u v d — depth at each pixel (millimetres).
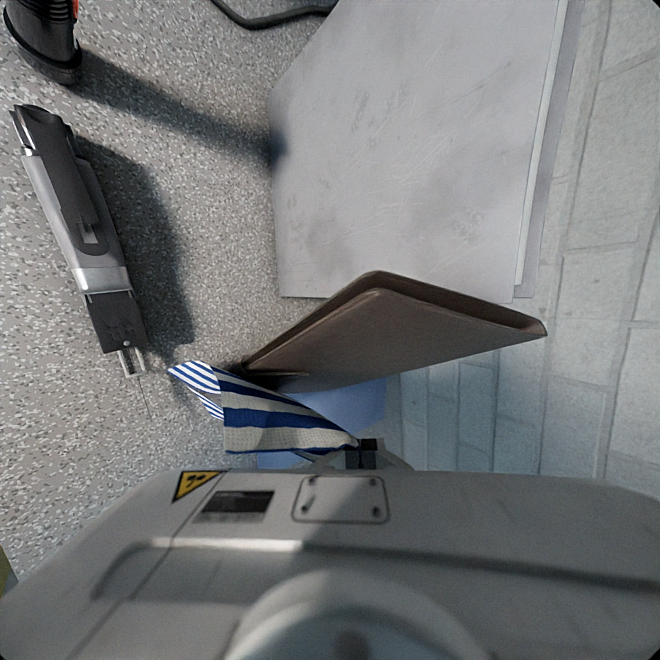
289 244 368
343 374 289
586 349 416
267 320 403
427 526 78
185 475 113
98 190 233
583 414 439
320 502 91
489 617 58
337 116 270
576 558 68
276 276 405
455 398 601
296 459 472
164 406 318
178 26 292
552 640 55
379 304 111
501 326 171
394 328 145
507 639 53
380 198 244
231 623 58
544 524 77
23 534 257
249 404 152
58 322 251
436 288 131
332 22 260
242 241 361
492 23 169
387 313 122
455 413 610
